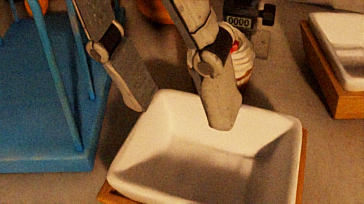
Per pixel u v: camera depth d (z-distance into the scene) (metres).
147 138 0.216
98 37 0.130
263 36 0.377
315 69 0.308
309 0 0.445
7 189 0.238
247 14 0.331
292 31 0.390
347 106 0.252
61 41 0.364
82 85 0.299
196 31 0.102
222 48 0.109
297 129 0.201
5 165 0.240
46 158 0.236
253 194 0.200
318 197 0.220
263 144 0.217
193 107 0.231
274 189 0.185
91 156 0.243
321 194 0.222
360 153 0.246
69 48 0.351
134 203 0.184
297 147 0.190
